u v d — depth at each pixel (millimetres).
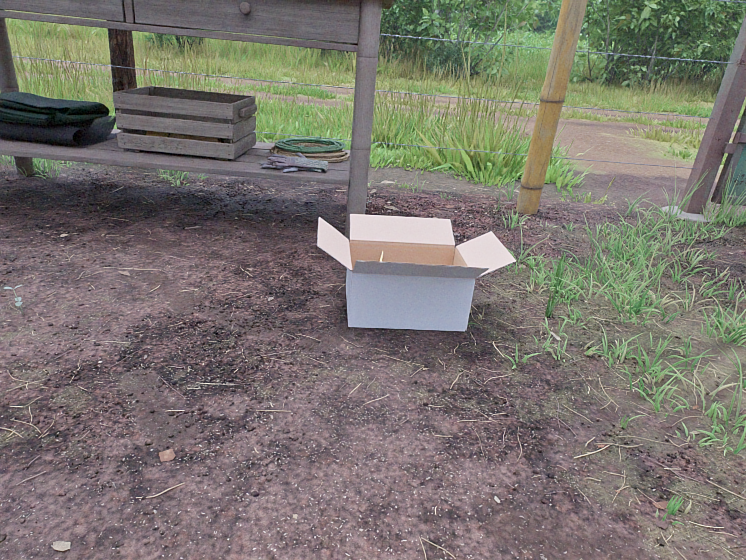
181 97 2106
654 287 1738
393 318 1337
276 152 2054
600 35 12309
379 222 1537
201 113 1842
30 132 1950
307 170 1892
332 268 1664
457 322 1354
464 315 1347
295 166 1859
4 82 2165
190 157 1936
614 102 9249
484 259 1369
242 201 2231
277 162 1843
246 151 2096
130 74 2449
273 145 2248
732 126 2419
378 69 10011
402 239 1498
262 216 2066
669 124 7023
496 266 1312
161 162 1821
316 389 1092
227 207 2136
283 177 1817
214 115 1841
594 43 12672
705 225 2464
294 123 4350
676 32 11903
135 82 2491
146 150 1910
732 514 879
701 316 1563
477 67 11252
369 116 1725
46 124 1846
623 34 11486
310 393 1078
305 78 8874
